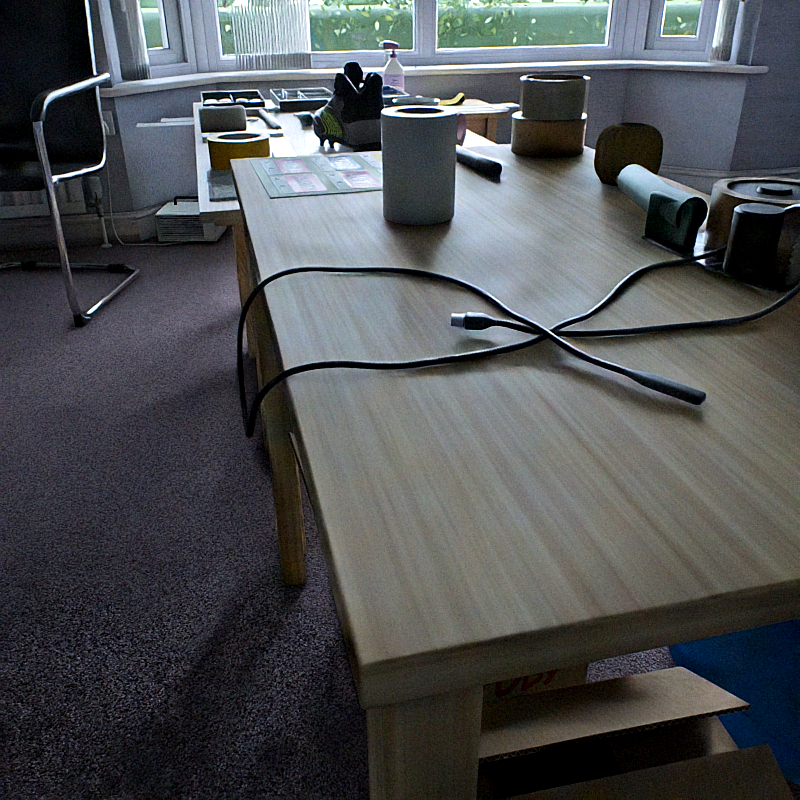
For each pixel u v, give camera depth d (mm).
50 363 2131
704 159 3739
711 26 3596
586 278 595
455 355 462
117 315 2442
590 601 282
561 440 383
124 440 1763
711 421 398
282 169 957
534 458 368
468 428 394
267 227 729
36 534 1461
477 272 609
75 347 2225
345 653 1193
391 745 293
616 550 308
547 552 307
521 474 356
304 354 475
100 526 1481
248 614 1269
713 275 599
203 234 3097
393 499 340
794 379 440
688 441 381
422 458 369
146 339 2272
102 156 2511
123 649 1204
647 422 398
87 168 2404
